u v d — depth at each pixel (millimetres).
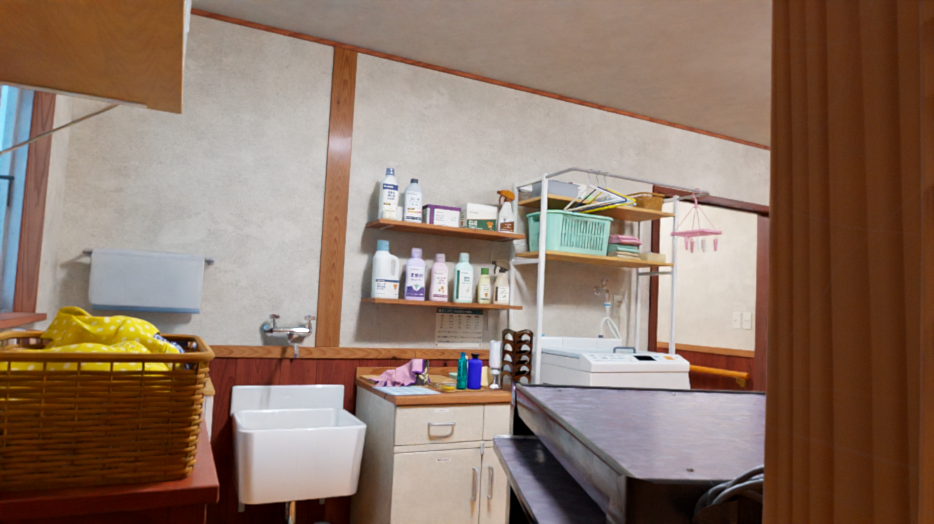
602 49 2695
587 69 2926
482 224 2878
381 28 2595
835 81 74
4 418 616
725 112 3431
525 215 3183
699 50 2652
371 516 2413
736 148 3925
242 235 2551
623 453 629
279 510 2572
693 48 2635
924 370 52
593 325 3358
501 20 2471
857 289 70
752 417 901
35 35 1025
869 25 70
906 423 64
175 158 2444
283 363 2601
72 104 2289
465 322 3003
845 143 72
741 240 4373
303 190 2671
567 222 2906
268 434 2147
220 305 2503
